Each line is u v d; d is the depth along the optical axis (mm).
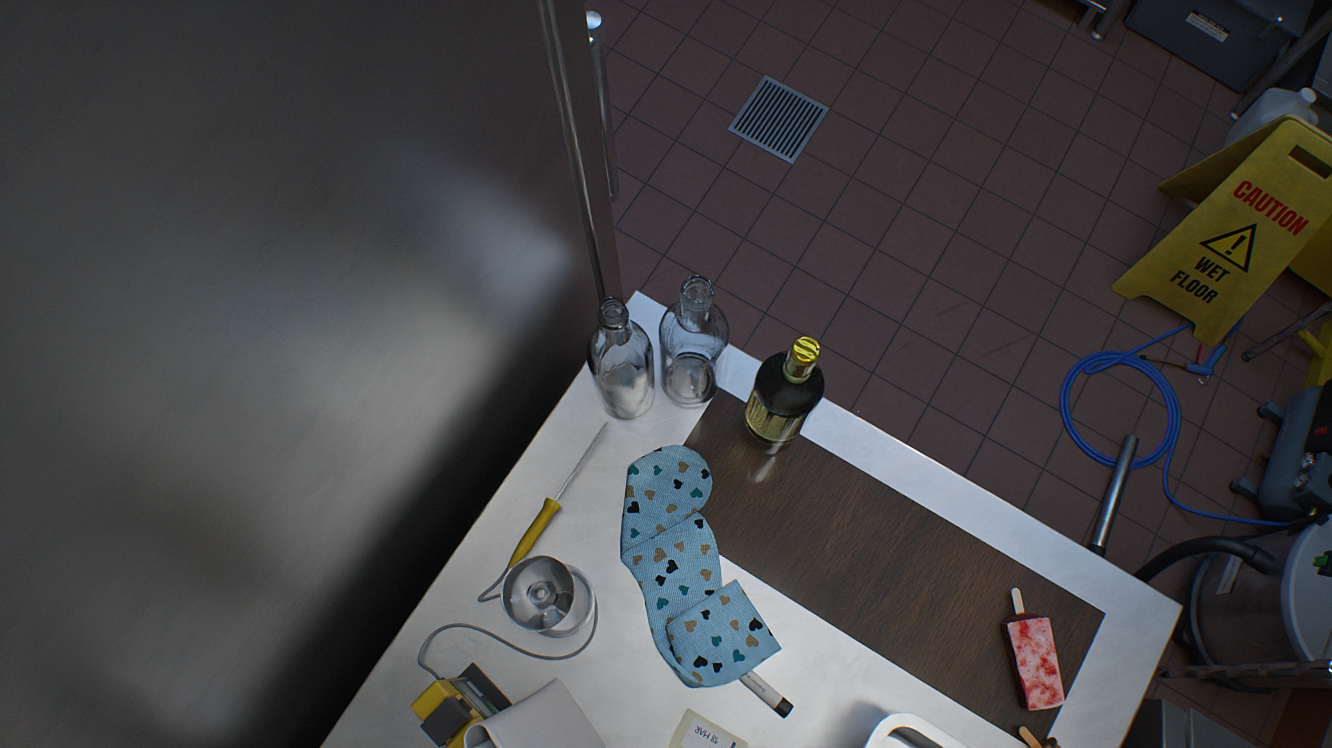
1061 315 2085
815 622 1003
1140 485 1960
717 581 1014
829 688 982
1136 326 2077
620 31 2331
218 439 585
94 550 517
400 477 914
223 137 445
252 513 679
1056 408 2015
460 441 1020
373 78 530
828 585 1015
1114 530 1930
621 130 2239
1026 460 1978
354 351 688
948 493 1049
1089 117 2255
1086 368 2036
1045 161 2213
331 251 588
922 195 2183
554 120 788
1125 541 1922
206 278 491
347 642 1044
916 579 1017
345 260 609
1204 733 1023
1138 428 2001
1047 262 2127
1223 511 1941
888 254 2134
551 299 1037
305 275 576
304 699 1012
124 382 472
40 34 312
